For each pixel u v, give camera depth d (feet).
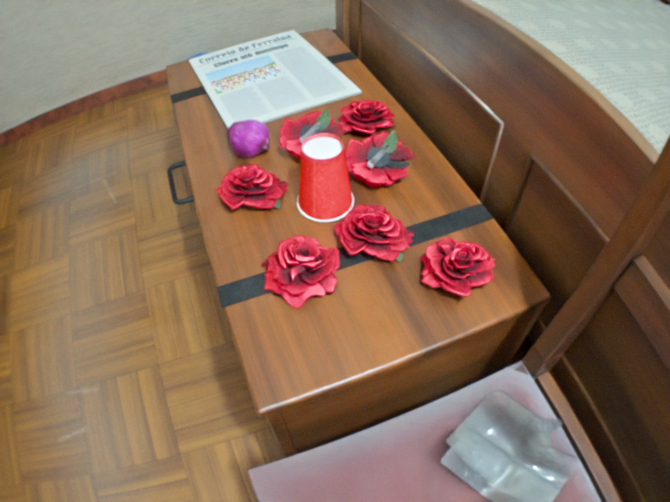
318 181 2.217
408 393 2.298
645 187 1.233
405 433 1.747
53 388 3.371
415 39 2.780
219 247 2.289
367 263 2.219
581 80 1.679
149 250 4.314
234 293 2.114
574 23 3.492
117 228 4.499
